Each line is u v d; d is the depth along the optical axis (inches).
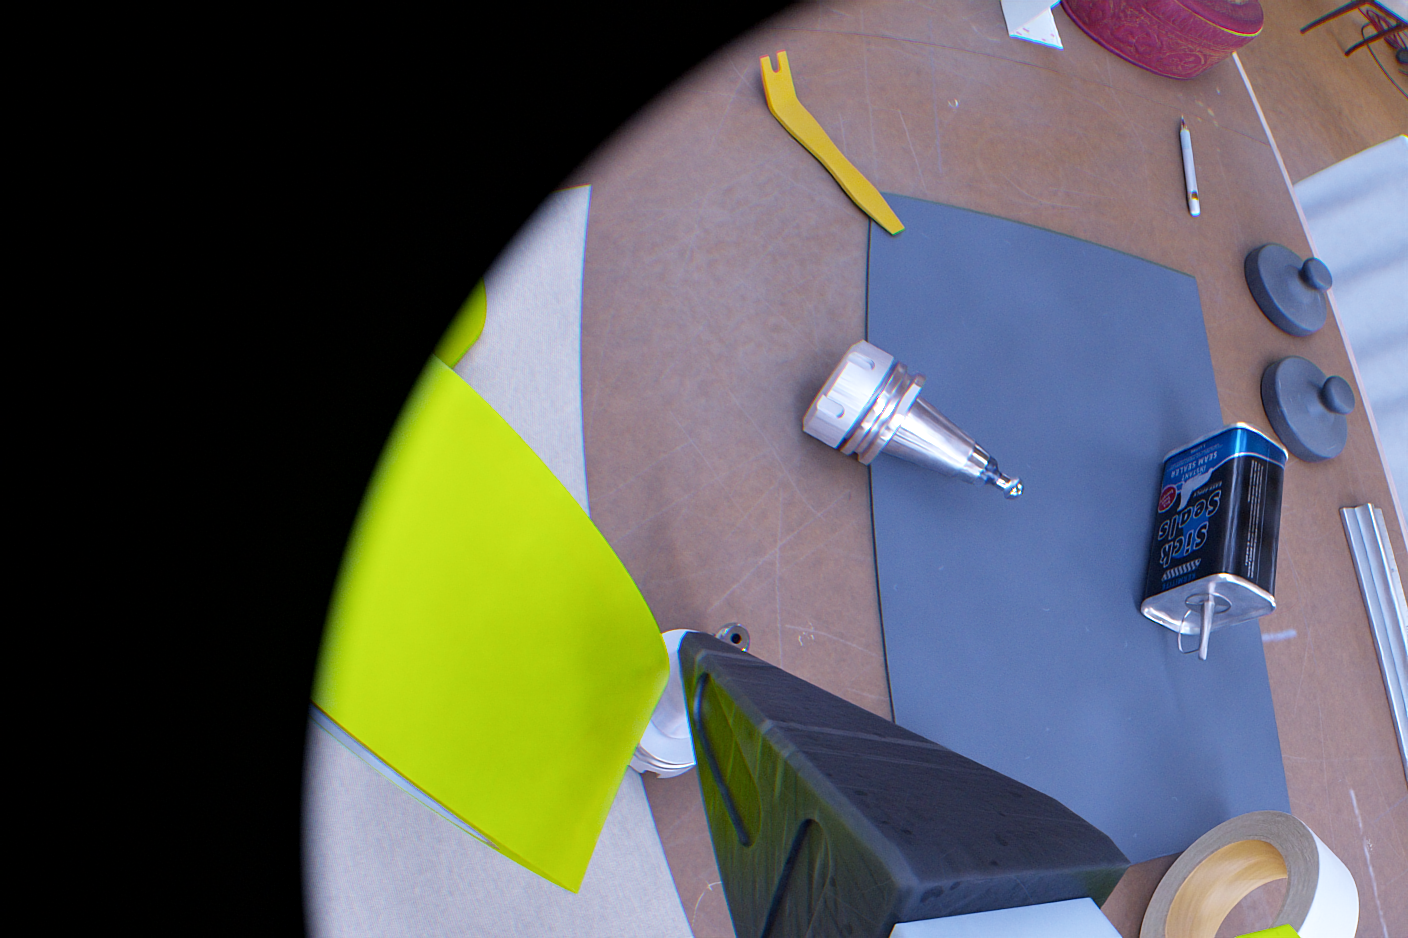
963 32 14.88
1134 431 19.65
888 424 12.91
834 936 2.72
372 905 7.07
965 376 15.95
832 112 12.50
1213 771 21.00
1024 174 17.03
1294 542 24.30
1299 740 23.76
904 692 14.96
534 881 9.55
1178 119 21.71
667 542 11.40
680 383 11.20
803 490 13.39
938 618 15.55
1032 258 17.23
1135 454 19.64
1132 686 19.23
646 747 9.94
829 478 13.80
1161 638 19.98
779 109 11.28
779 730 2.99
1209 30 18.68
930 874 2.56
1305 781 23.83
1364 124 111.99
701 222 10.78
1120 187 19.64
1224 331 22.66
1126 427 19.45
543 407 9.06
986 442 16.40
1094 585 18.53
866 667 14.48
